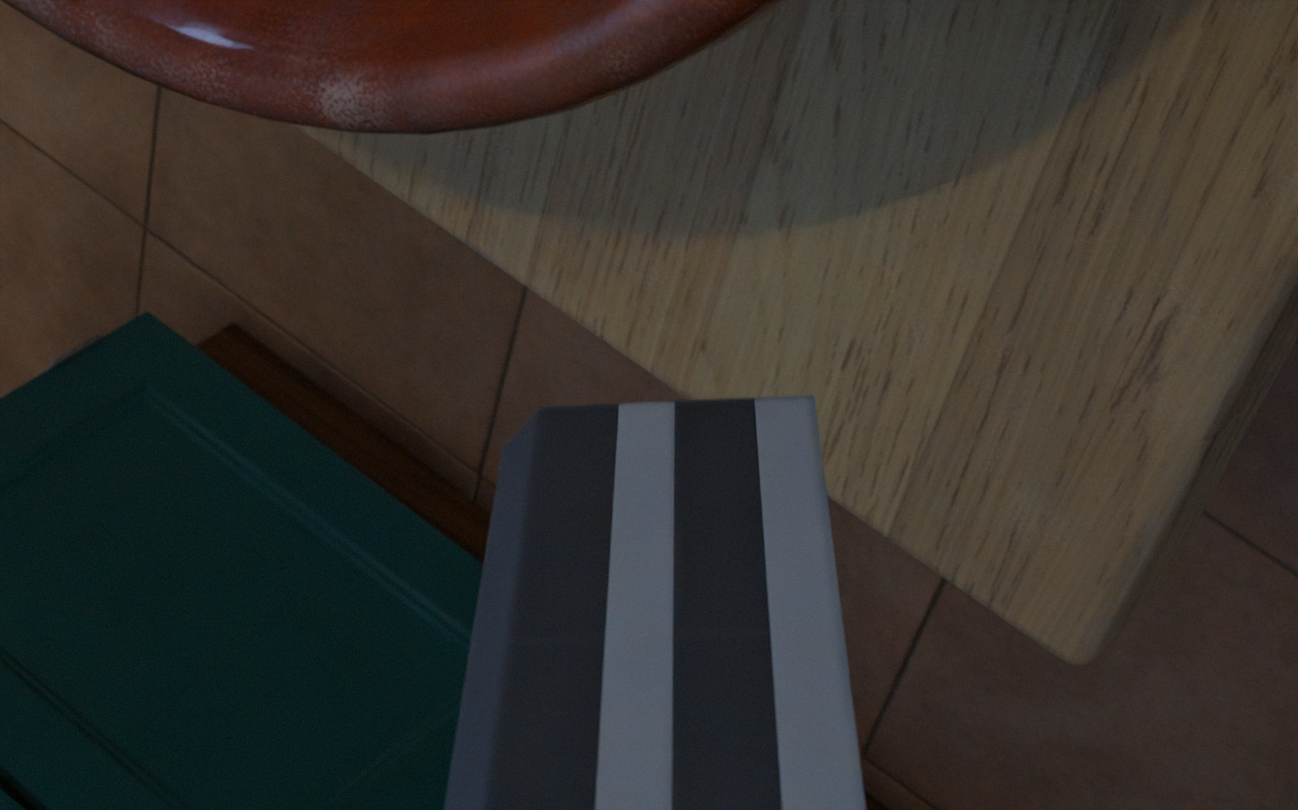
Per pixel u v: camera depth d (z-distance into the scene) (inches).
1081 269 18.72
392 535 74.46
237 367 81.57
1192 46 17.17
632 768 3.45
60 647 68.65
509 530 4.24
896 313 20.10
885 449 20.92
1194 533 61.81
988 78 18.40
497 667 3.76
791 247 20.47
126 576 71.12
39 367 92.52
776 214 20.40
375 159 23.23
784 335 21.01
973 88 18.53
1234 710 63.79
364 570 73.43
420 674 71.03
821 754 3.46
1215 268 17.95
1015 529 20.43
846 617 71.31
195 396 76.82
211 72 18.45
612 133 21.13
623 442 4.49
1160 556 20.41
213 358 81.62
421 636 72.10
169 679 68.74
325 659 70.61
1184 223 17.93
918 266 19.72
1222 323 18.14
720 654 3.74
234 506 74.13
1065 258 18.76
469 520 78.92
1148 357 18.72
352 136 23.28
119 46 18.96
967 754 70.92
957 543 20.92
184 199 81.62
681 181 20.89
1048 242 18.79
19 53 83.52
